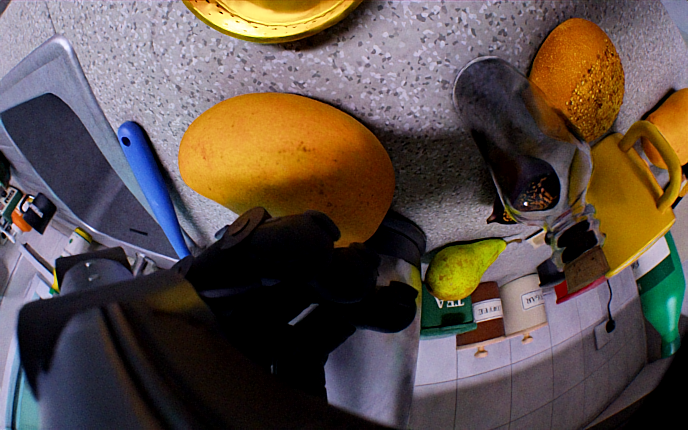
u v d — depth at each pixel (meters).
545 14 0.059
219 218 0.228
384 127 0.126
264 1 0.086
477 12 0.073
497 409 0.185
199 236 0.275
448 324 0.241
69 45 0.103
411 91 0.108
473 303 0.289
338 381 0.097
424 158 0.136
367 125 0.127
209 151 0.091
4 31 0.083
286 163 0.082
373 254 0.055
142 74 0.120
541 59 0.067
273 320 0.060
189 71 0.116
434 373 0.296
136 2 0.088
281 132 0.083
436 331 0.236
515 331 0.239
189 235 0.280
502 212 0.119
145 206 0.241
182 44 0.105
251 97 0.096
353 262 0.052
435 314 0.254
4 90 0.135
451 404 0.235
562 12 0.054
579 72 0.050
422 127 0.121
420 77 0.102
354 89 0.113
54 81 0.124
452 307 0.257
